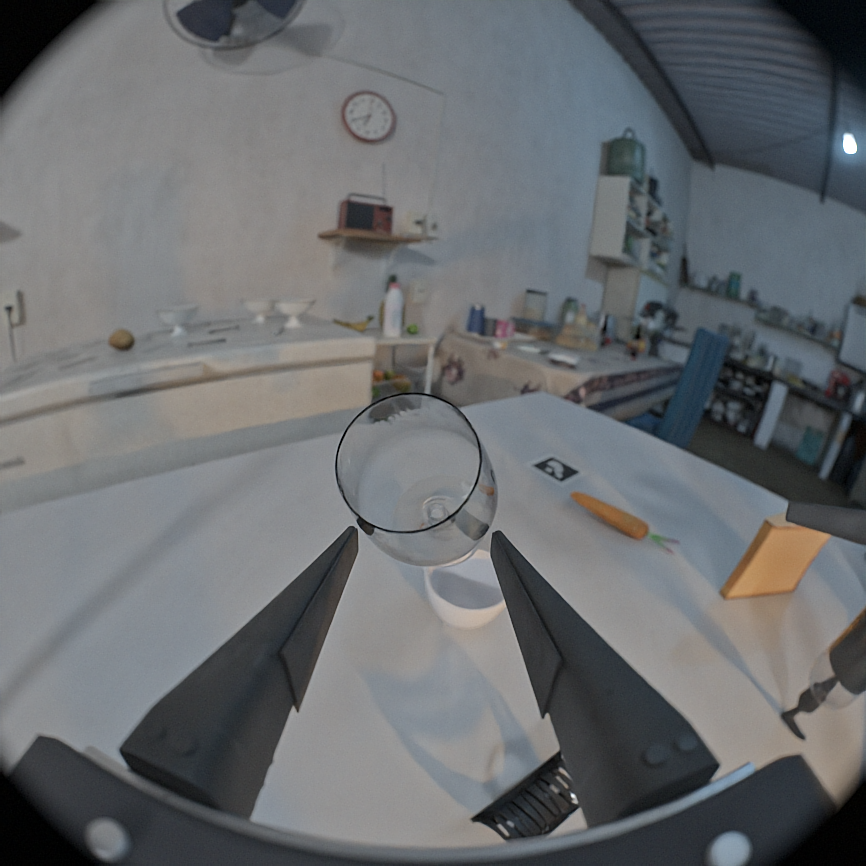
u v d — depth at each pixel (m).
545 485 0.601
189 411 0.673
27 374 0.466
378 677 0.266
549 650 0.070
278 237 1.190
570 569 0.414
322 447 0.648
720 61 1.142
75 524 0.333
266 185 1.061
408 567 0.401
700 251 3.697
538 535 0.475
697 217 3.555
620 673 0.056
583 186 2.116
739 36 0.752
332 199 1.247
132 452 0.609
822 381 2.696
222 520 0.424
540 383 1.341
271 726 0.051
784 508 0.561
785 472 2.585
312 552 0.402
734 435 3.454
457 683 0.268
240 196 1.022
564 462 0.688
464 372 1.679
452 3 0.954
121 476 0.604
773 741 0.152
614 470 0.675
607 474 0.657
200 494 0.465
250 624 0.070
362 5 0.787
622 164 1.987
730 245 3.313
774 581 0.328
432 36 1.039
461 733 0.222
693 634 0.304
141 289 0.936
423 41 1.038
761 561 0.315
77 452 0.515
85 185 0.616
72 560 0.280
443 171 1.476
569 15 1.289
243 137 0.907
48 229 0.588
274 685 0.057
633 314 2.602
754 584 0.332
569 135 1.830
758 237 2.947
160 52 0.499
